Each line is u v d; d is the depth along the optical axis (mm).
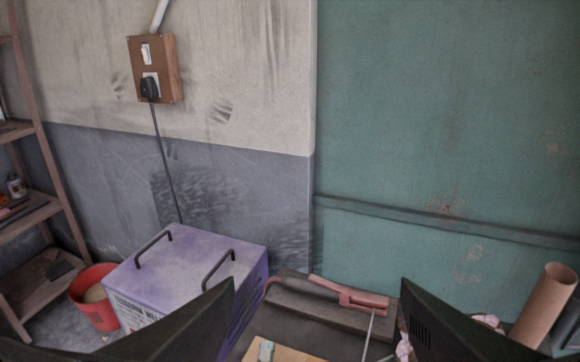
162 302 726
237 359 516
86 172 1283
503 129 655
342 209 910
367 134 786
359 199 874
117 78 977
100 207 1353
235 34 756
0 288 1340
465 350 68
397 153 776
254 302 887
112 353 66
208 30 780
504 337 69
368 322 562
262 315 604
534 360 57
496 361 60
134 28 868
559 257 709
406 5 632
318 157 869
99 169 1231
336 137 823
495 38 590
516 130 644
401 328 557
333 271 1026
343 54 728
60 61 1063
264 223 984
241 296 797
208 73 833
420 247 861
